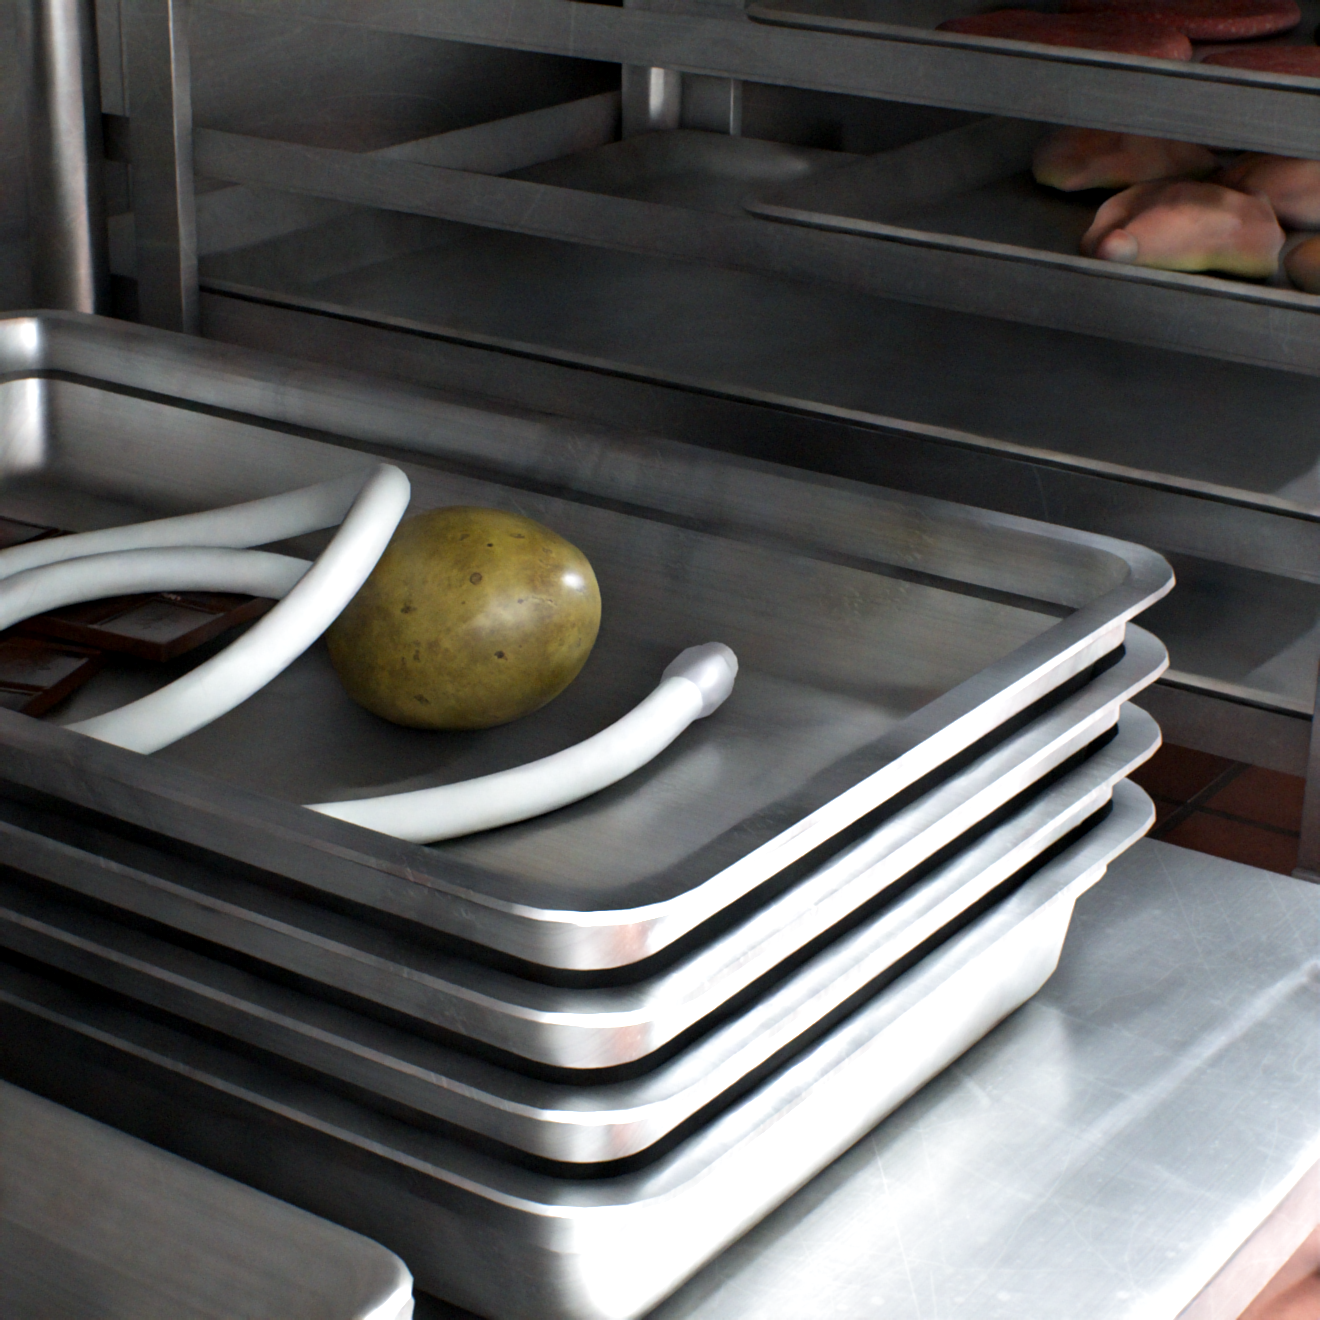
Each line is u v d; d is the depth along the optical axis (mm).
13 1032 827
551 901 668
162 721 834
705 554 984
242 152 1326
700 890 677
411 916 706
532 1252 728
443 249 1528
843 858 754
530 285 1458
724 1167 746
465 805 836
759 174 1698
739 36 1152
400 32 1251
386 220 1521
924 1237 799
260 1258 686
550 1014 674
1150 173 1282
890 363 1331
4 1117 733
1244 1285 810
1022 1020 917
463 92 1741
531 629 870
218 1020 761
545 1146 704
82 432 1145
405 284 1457
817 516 962
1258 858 1494
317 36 1620
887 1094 844
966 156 1331
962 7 1286
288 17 1286
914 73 1111
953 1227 804
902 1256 790
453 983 686
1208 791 1573
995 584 929
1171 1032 911
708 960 699
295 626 846
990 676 803
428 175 1266
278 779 881
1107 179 1282
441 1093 719
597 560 1011
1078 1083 880
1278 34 1244
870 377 1309
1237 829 1527
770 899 731
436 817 831
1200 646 1219
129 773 733
